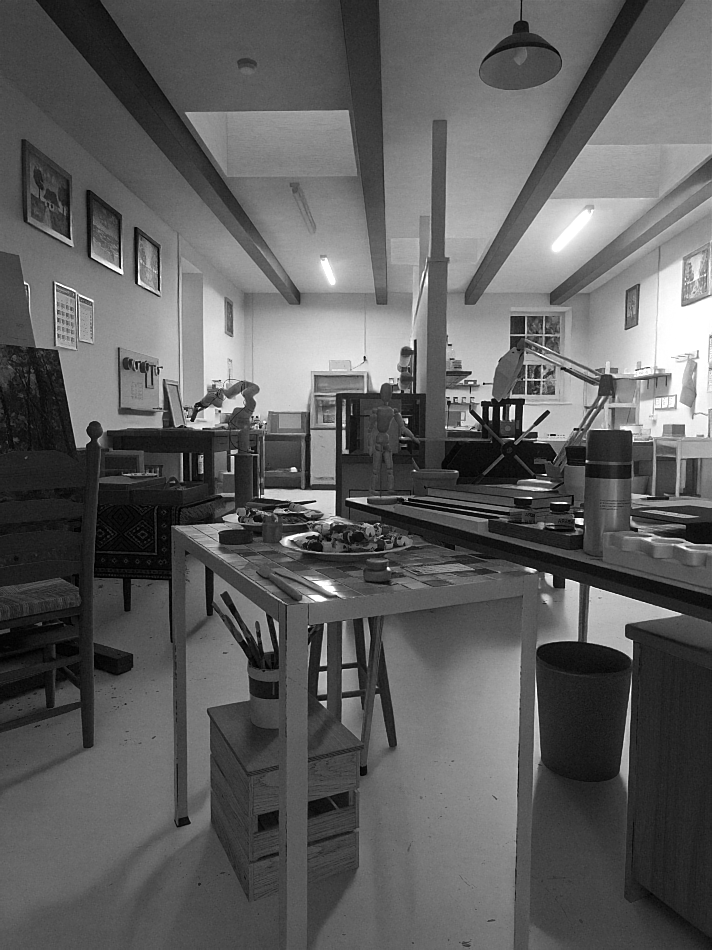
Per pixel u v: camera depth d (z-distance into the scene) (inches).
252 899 51.26
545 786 68.14
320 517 59.87
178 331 272.66
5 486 65.03
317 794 53.25
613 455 38.24
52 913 49.95
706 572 31.41
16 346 106.04
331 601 34.85
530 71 107.56
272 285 370.51
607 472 38.37
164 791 66.66
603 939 47.83
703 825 45.63
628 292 319.91
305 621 34.24
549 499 51.61
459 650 109.31
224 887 52.90
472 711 85.94
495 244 272.51
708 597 30.57
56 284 172.81
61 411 110.03
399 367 355.40
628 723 82.81
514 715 84.85
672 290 271.22
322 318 391.83
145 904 50.96
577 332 386.65
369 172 186.48
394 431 183.90
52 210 169.96
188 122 171.26
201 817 62.30
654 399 288.61
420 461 175.77
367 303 390.23
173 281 265.80
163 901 51.30
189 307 308.09
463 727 81.35
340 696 67.68
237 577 41.42
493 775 70.21
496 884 53.49
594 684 67.52
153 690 91.91
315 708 61.24
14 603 69.70
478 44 135.29
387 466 64.70
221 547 49.66
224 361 348.05
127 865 55.45
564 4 122.27
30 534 67.63
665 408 275.87
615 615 130.40
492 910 50.62
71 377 181.99
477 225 257.03
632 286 316.52
